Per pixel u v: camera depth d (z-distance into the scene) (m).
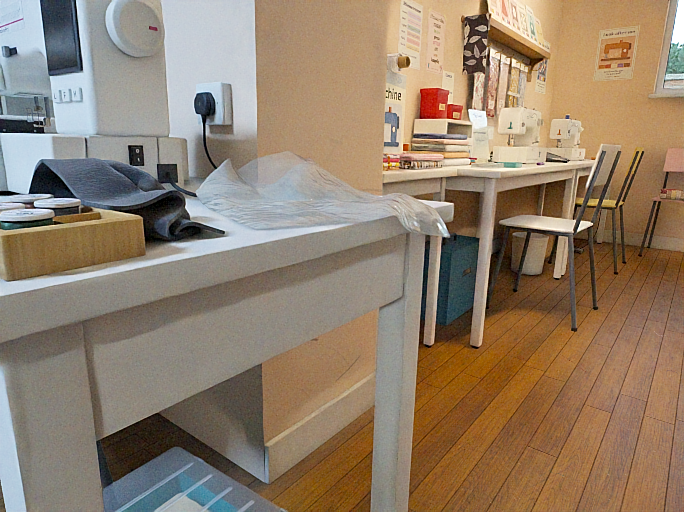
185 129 1.098
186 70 1.057
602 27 3.979
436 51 2.469
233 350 0.442
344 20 1.109
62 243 0.296
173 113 1.116
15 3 0.659
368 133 1.260
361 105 1.215
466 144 2.044
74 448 0.328
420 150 1.968
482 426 1.399
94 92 0.582
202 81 1.030
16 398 0.294
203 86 0.987
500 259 2.341
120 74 0.602
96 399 0.342
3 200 0.619
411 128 2.400
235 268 0.381
